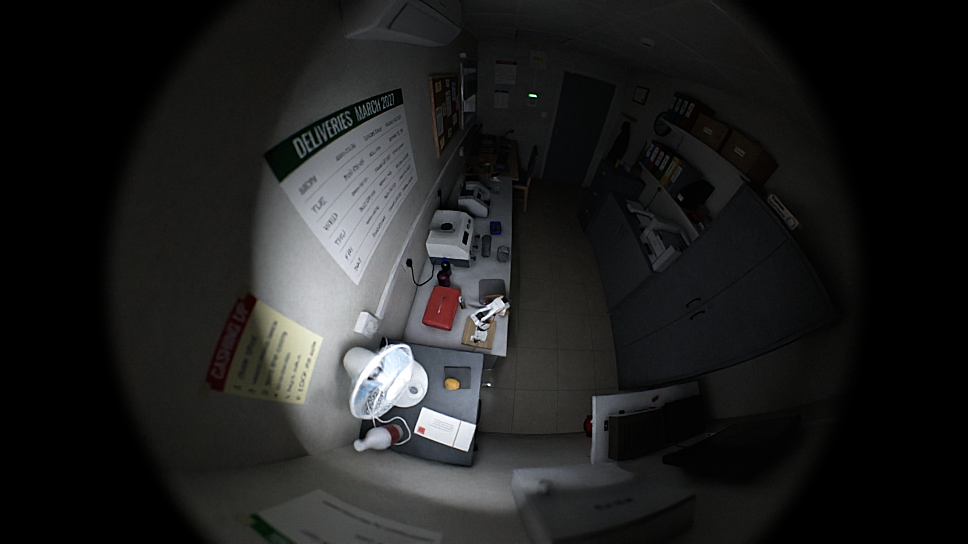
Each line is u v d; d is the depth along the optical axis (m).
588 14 0.444
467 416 0.676
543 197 3.132
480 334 1.022
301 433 0.329
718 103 0.577
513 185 2.542
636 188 1.882
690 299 0.929
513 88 2.154
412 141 0.865
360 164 0.540
